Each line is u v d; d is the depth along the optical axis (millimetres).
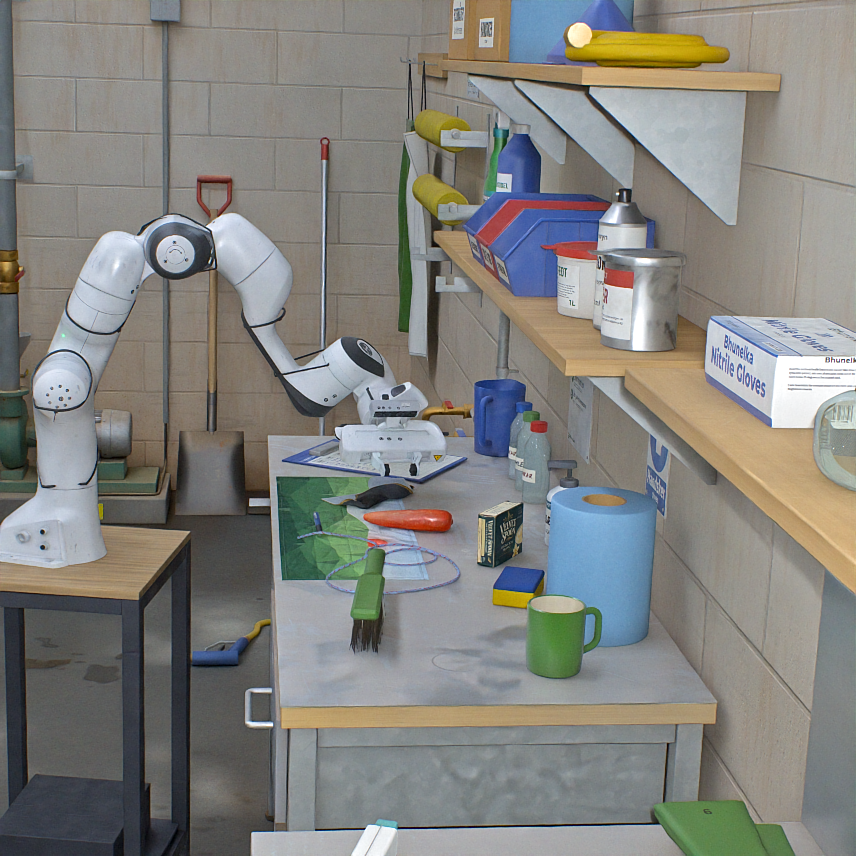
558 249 2336
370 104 6132
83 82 5998
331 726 2079
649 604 2356
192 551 5620
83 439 2952
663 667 2247
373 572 2395
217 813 3700
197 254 2859
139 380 6276
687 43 2037
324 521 2881
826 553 1072
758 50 2055
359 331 6327
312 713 2072
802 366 1379
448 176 5228
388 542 2772
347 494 3066
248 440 6378
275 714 2163
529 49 2540
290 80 6079
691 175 2116
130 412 6301
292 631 2333
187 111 6064
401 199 6104
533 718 2108
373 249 6260
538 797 2190
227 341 6279
